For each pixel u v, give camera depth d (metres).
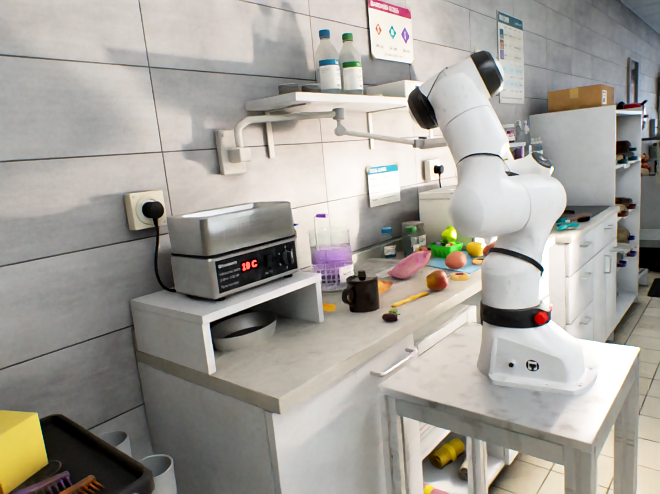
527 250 0.944
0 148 0.962
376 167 1.903
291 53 1.543
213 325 1.314
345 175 1.776
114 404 1.164
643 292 3.965
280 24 1.502
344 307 1.362
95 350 1.123
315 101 1.349
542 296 2.052
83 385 1.107
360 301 1.291
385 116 1.948
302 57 1.581
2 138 0.964
